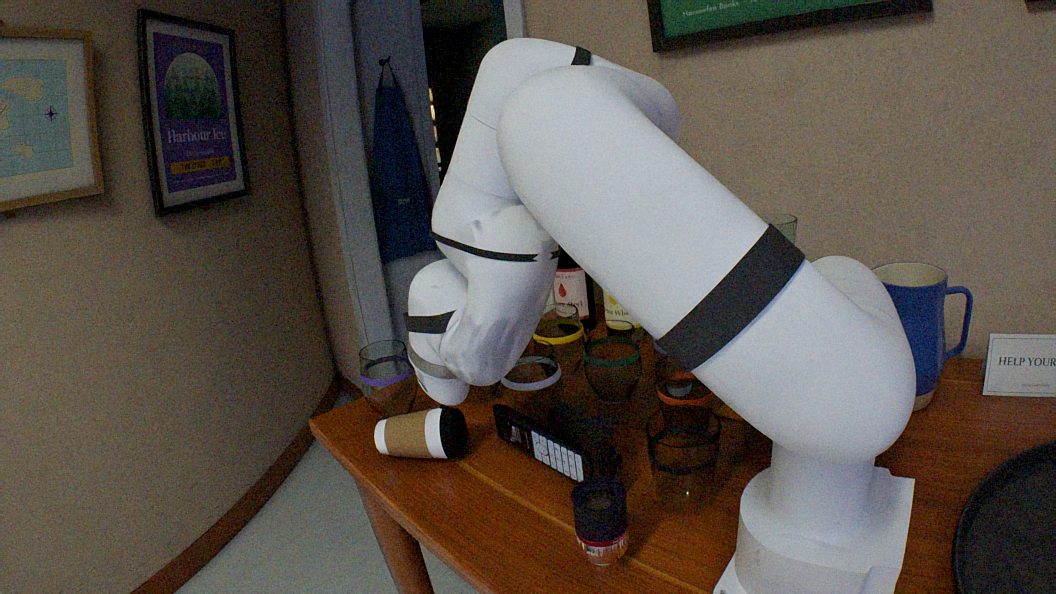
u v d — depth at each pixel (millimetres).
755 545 295
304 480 1630
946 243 581
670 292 212
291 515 1421
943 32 549
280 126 2115
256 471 1483
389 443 542
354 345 2143
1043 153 470
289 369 1858
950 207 573
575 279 885
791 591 267
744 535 312
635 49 912
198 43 1483
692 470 405
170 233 1315
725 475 465
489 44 6940
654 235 213
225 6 1660
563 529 422
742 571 312
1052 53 443
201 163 1477
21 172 832
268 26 2038
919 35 574
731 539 373
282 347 1839
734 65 782
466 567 379
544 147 236
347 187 1972
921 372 462
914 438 435
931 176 589
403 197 2204
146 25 1233
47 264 889
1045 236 475
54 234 919
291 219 2127
